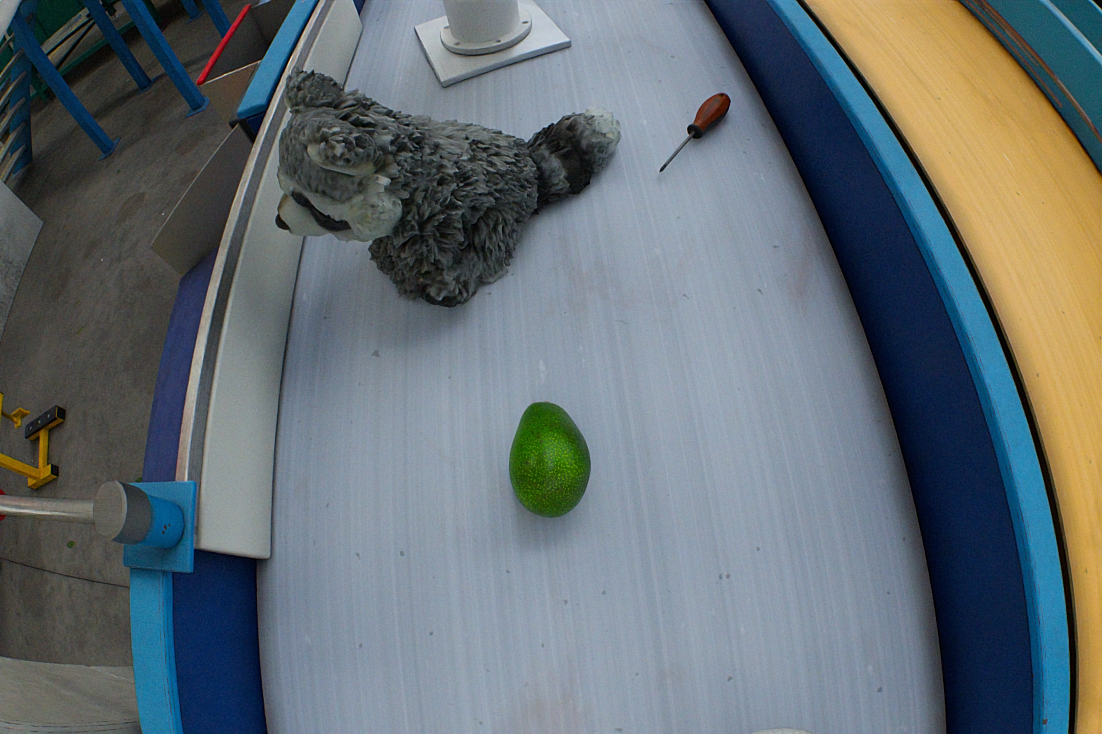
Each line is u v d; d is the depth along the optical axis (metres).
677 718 0.304
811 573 0.338
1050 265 0.294
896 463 0.364
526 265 0.456
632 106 0.536
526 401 0.405
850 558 0.339
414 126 0.354
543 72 0.572
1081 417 0.246
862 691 0.297
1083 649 0.185
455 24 0.561
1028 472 0.240
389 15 0.674
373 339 0.436
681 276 0.442
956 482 0.303
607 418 0.396
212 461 0.307
